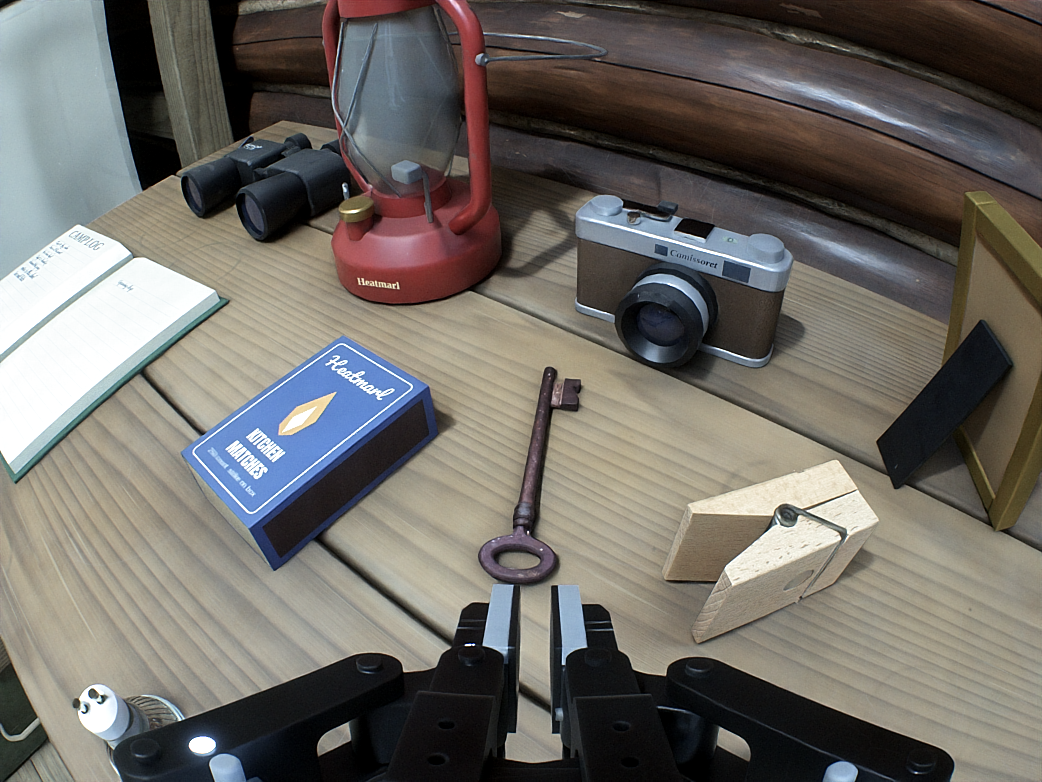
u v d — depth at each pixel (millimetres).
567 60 532
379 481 332
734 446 345
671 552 269
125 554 292
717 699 98
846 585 276
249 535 279
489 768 82
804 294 451
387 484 332
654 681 114
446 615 276
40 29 1090
